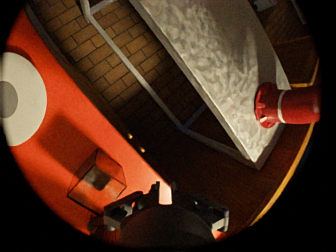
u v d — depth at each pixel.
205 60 0.474
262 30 0.596
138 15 1.250
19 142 0.229
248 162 0.609
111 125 0.313
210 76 0.480
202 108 1.311
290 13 2.300
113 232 0.247
